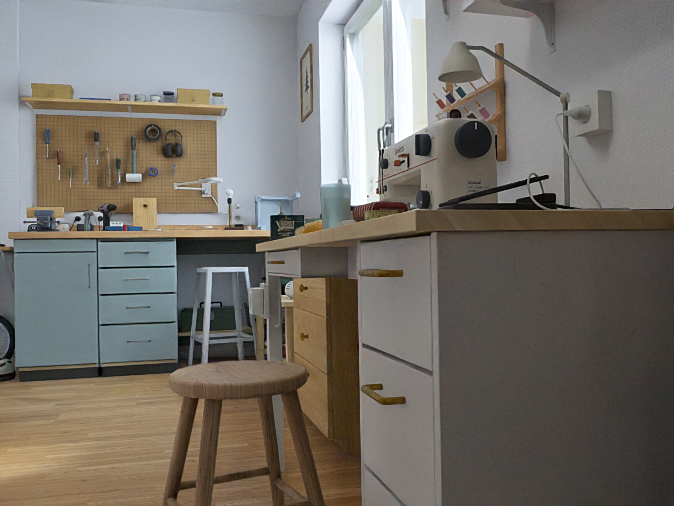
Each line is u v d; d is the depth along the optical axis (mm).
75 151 4275
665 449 830
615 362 811
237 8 4509
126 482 1961
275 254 1886
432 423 769
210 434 1212
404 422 861
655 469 825
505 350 771
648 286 826
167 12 4469
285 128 4676
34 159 4232
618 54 1352
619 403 812
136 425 2653
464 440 755
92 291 3740
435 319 755
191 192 4470
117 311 3774
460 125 1175
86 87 4323
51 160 4235
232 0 4369
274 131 4655
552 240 790
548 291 787
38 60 4247
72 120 4273
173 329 3856
